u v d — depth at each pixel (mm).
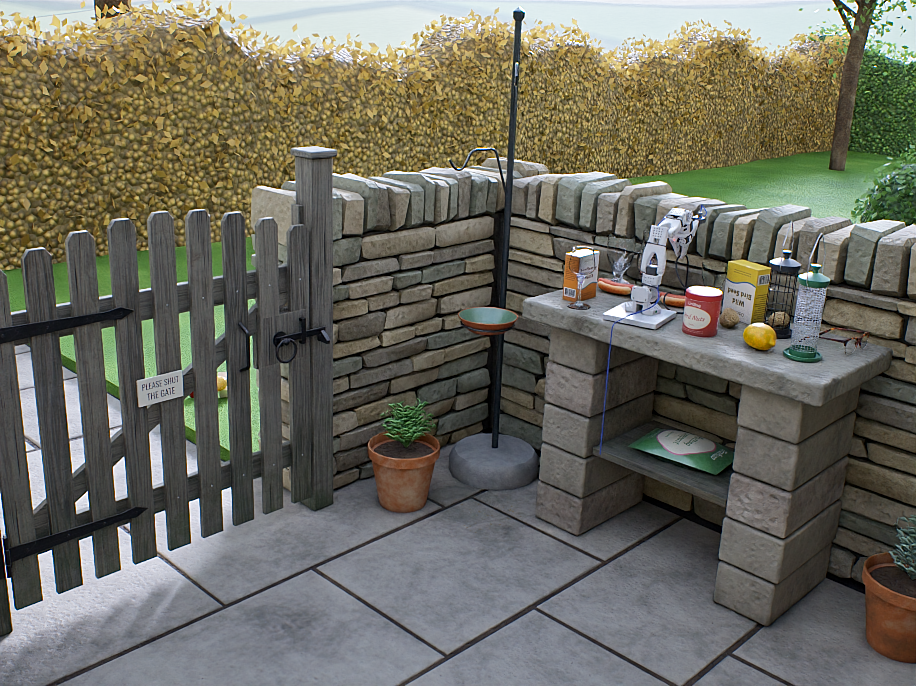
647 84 10432
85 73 6043
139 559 2830
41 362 2467
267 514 3267
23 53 5728
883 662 2619
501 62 8631
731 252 3082
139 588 2818
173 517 2880
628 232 3333
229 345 2870
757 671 2563
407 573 2951
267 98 6997
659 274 2909
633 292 2864
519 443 3682
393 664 2531
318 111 7391
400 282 3409
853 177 11342
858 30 10963
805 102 13167
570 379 3079
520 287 3728
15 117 5769
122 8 6680
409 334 3517
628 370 3155
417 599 2820
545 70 9051
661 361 3320
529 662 2562
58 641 2569
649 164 10783
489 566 3006
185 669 2479
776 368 2521
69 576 2679
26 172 5887
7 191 5843
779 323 2775
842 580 3062
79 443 3740
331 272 3083
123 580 2855
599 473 3183
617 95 10109
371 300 3349
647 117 10546
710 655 2620
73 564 2678
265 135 7012
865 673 2571
